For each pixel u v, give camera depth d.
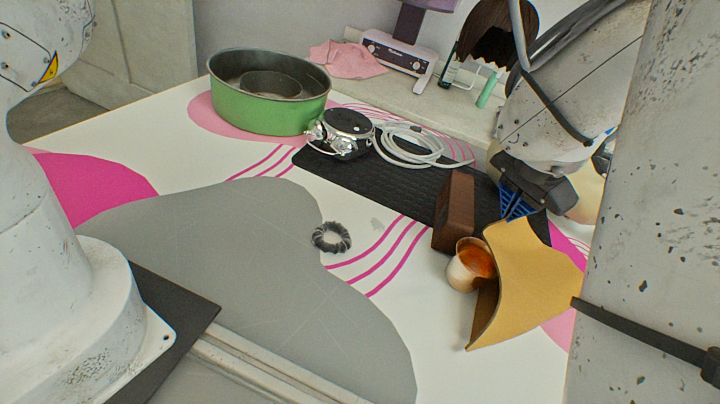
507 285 0.404
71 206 0.412
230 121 0.626
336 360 0.352
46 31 0.163
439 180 0.668
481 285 0.458
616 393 0.070
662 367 0.062
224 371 0.307
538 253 0.543
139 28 1.429
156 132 0.562
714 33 0.070
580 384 0.082
